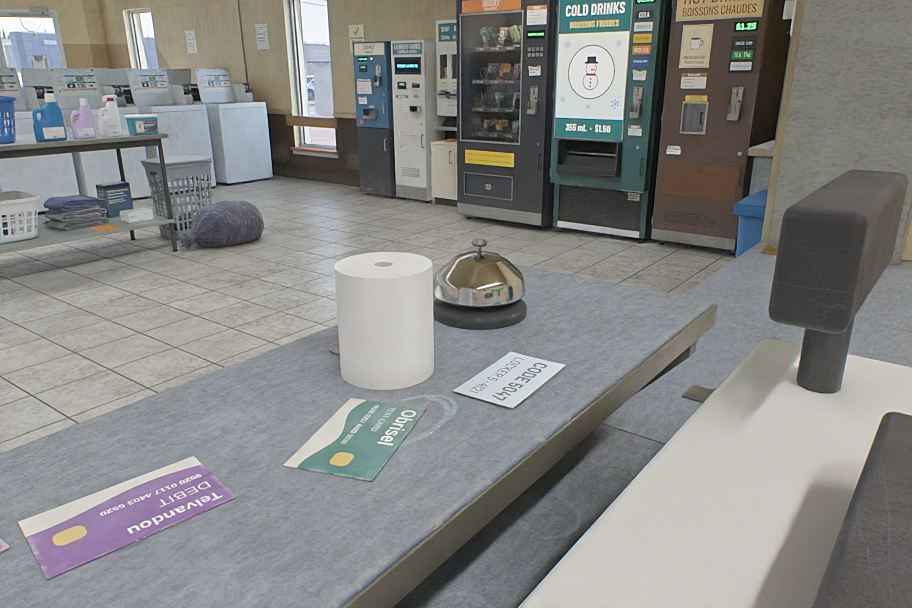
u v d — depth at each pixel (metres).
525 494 0.632
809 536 0.283
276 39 8.161
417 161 6.852
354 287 0.448
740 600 0.249
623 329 0.574
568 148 5.470
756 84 4.488
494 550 0.559
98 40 10.347
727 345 0.973
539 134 5.438
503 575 0.532
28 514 0.341
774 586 0.256
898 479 0.246
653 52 4.755
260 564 0.304
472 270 0.575
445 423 0.423
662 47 4.806
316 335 0.565
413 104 6.695
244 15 8.395
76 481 0.367
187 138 7.508
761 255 1.434
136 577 0.298
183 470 0.375
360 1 7.228
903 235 1.336
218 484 0.362
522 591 0.515
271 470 0.375
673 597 0.250
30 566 0.306
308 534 0.323
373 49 6.797
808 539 0.281
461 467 0.377
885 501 0.234
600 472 0.666
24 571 0.303
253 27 8.353
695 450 0.345
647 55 4.785
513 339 0.554
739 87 4.550
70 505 0.346
